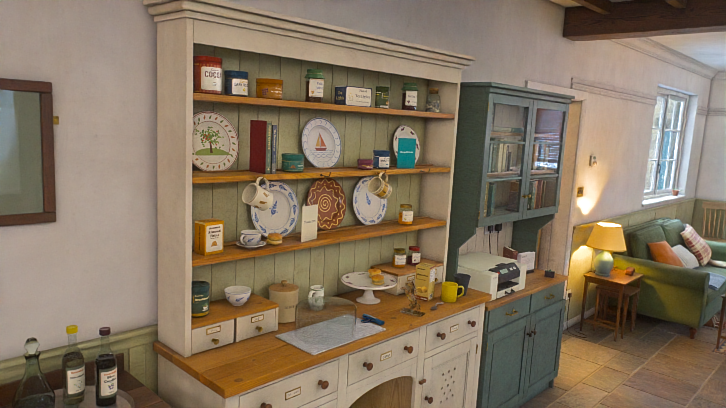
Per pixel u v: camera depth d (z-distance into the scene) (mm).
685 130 7305
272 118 2300
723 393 3893
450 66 2800
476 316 2847
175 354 1964
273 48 2024
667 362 4381
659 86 6295
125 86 1895
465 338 2801
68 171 1802
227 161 2122
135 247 2001
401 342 2409
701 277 4771
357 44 2309
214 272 2201
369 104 2469
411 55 2566
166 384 2052
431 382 2644
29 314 1778
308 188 2497
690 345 4770
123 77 1886
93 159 1853
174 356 1951
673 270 4925
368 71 2669
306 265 2555
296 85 2366
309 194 2477
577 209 4855
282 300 2298
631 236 5317
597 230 4830
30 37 1671
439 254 3047
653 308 5066
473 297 2811
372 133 2751
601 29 3983
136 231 1996
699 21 3564
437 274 3004
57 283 1826
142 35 1913
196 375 1850
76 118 1797
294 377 1975
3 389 1708
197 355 1965
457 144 3062
